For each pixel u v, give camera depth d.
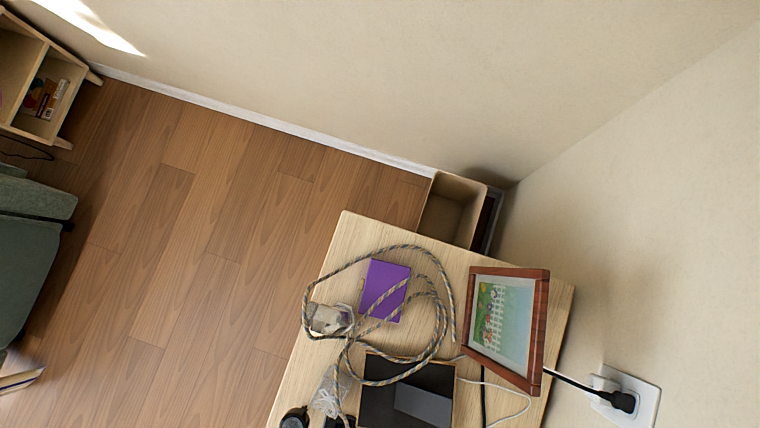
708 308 0.383
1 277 1.206
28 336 1.451
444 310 0.618
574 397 0.559
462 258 0.638
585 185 0.754
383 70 0.836
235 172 1.529
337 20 0.712
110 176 1.541
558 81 0.673
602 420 0.484
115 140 1.565
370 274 0.585
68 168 1.551
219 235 1.491
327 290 0.636
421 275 0.595
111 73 1.570
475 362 0.612
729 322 0.356
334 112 1.186
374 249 0.645
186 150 1.549
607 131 0.735
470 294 0.613
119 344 1.436
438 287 0.632
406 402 0.565
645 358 0.445
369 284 0.582
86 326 1.450
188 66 1.214
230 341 1.427
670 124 0.544
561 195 0.859
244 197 1.512
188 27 0.945
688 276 0.422
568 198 0.815
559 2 0.509
